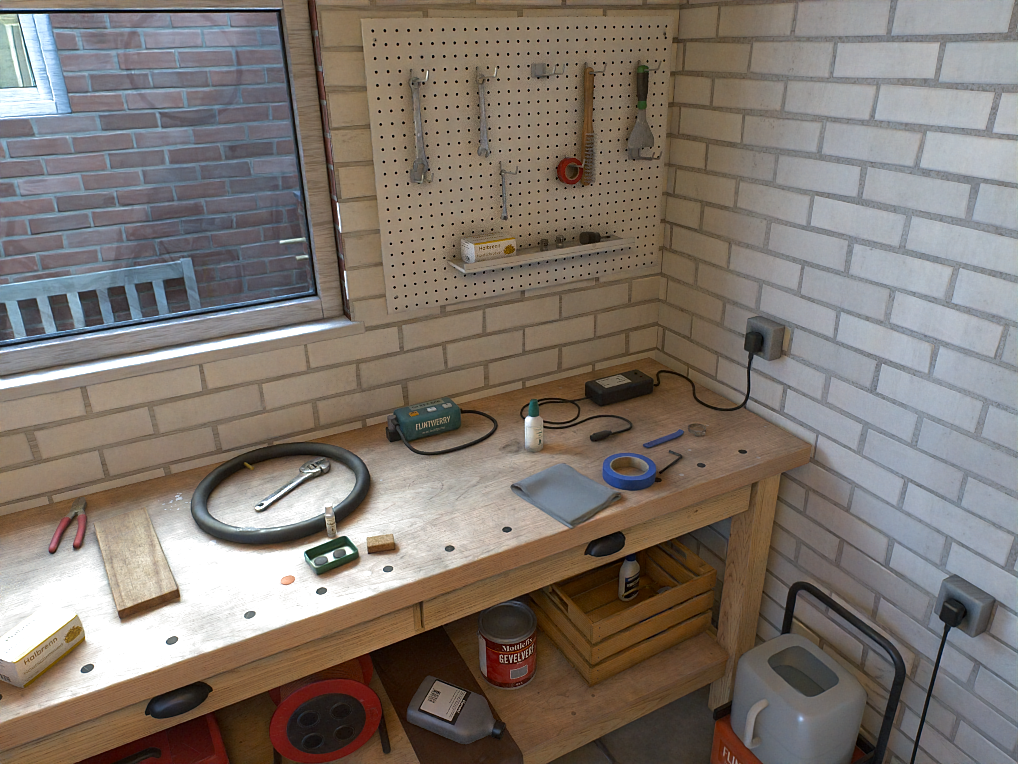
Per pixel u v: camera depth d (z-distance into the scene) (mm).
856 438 1618
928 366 1430
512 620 1881
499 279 1831
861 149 1460
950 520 1456
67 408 1500
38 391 1453
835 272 1577
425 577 1309
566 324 2007
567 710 1815
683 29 1820
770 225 1708
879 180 1441
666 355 2152
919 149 1359
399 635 1402
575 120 1771
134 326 1574
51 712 1071
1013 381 1295
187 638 1185
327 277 1708
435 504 1513
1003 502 1355
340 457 1654
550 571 1530
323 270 1698
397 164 1609
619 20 1731
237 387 1650
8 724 1048
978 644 1458
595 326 2060
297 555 1371
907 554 1563
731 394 1941
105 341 1537
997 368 1315
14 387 1432
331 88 1517
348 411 1797
